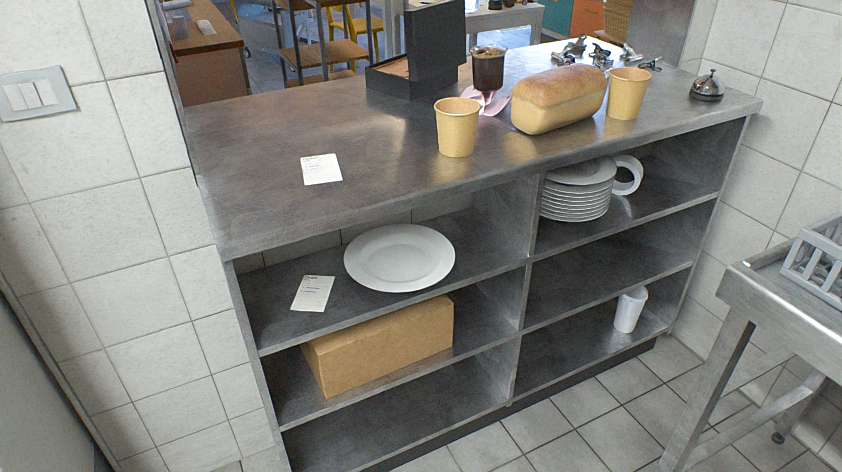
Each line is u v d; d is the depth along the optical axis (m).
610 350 1.785
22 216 0.992
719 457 1.604
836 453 1.542
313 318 1.146
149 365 1.300
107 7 0.881
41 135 0.936
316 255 1.328
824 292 0.865
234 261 1.253
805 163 1.411
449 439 1.654
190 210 1.138
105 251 1.101
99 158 1.001
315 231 0.957
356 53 3.443
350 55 3.410
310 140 1.211
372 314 1.167
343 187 1.035
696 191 1.542
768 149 1.495
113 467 1.406
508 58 1.672
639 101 1.245
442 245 1.318
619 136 1.199
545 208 1.385
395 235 1.365
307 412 1.257
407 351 1.333
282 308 1.174
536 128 1.182
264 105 1.391
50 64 0.887
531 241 1.282
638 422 1.714
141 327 1.234
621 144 1.204
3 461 0.865
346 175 1.074
